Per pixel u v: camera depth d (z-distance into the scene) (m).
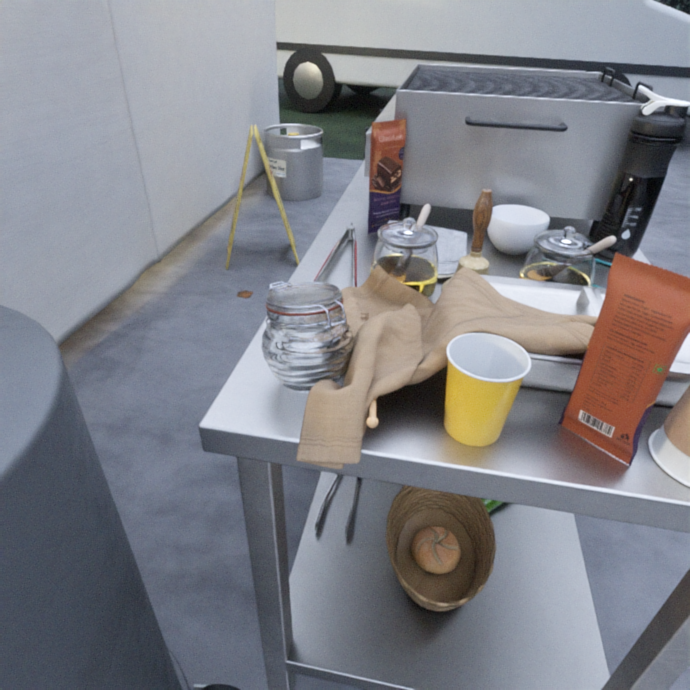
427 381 0.584
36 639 0.431
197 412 1.577
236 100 2.830
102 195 1.797
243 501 0.591
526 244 0.855
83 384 1.675
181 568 1.145
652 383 0.421
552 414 0.543
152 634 0.700
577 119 0.848
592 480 0.468
